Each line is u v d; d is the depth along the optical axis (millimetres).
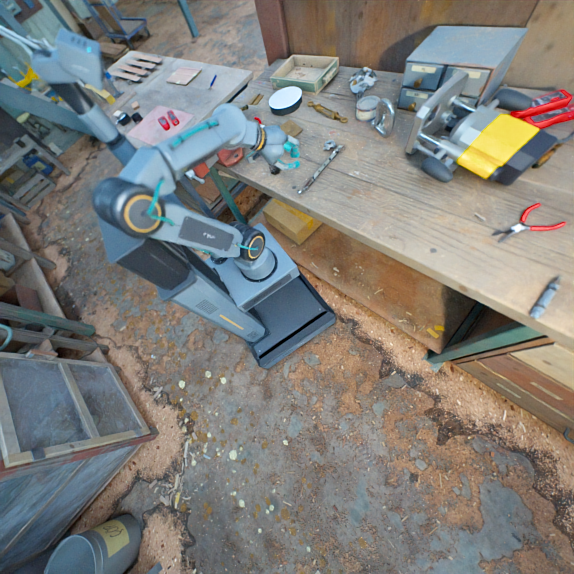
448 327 1125
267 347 1254
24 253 2212
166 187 473
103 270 2249
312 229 1521
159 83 1685
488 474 1026
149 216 441
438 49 716
